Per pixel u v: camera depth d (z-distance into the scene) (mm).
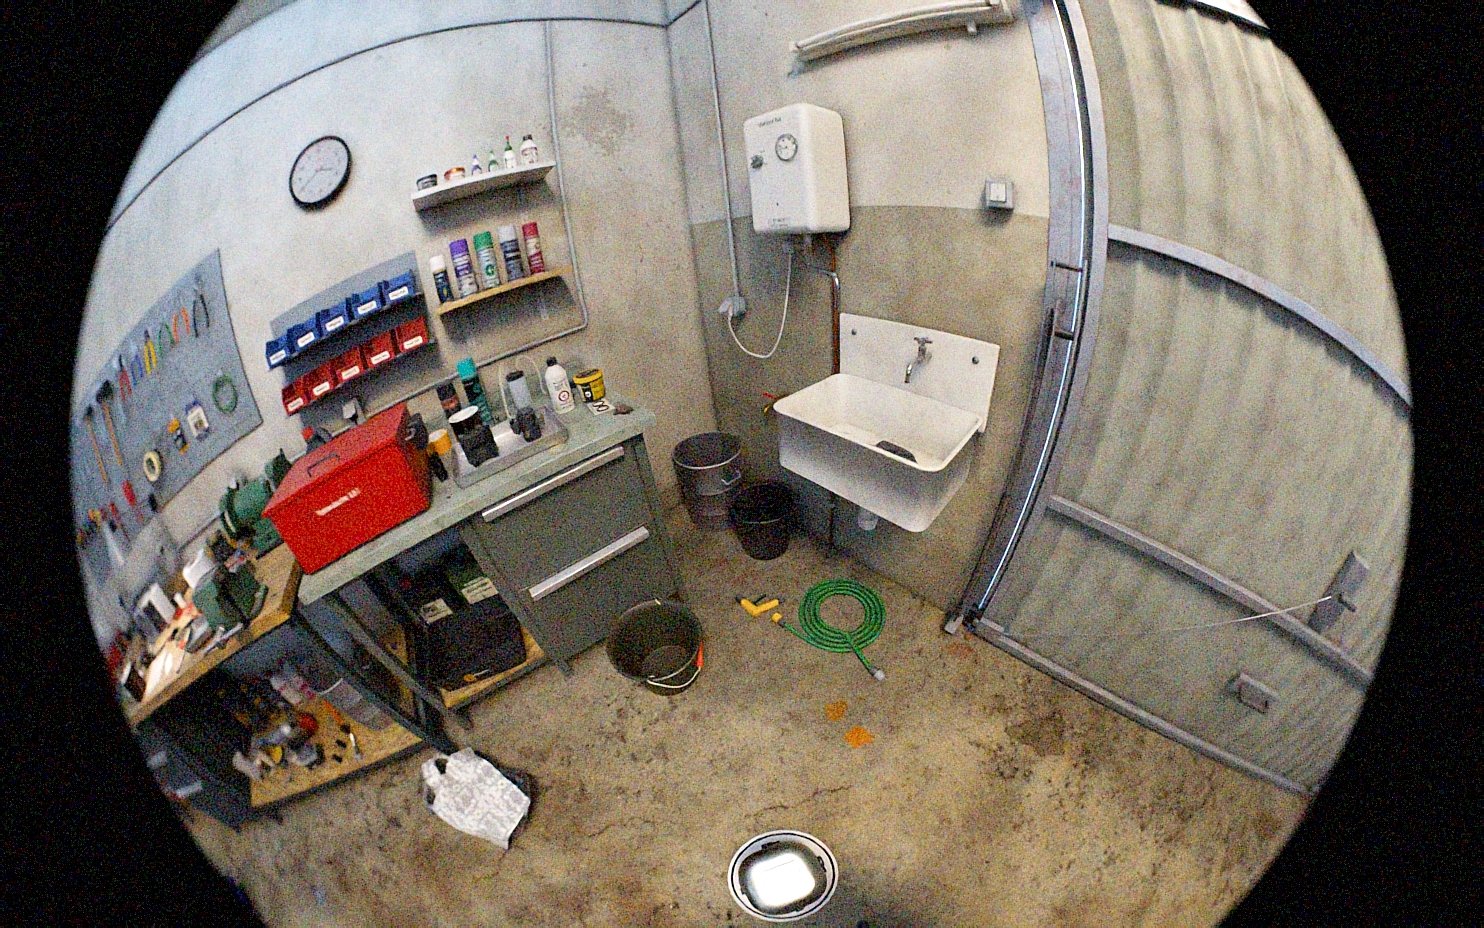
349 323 737
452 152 823
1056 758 703
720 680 1221
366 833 440
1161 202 357
